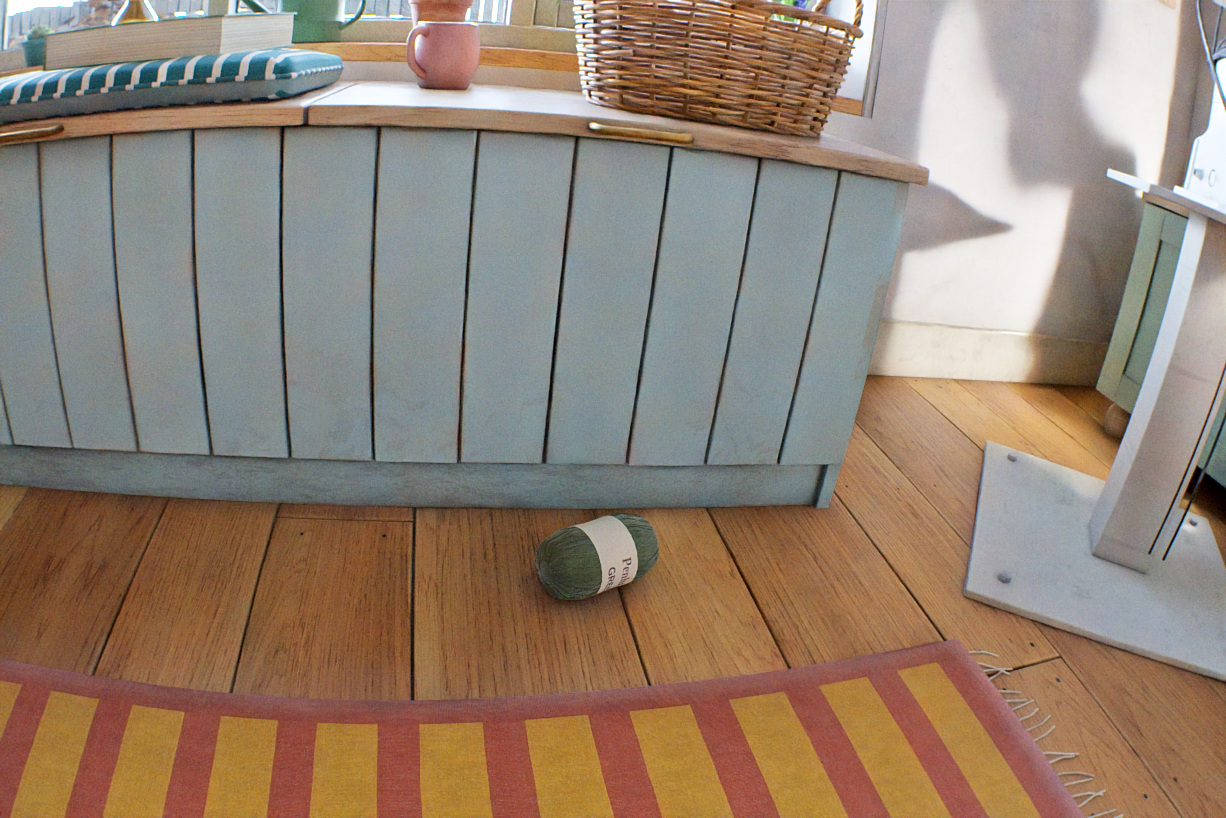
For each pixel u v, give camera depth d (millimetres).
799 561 875
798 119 822
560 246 770
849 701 660
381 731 577
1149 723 613
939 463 1141
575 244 771
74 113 600
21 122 589
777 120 810
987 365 1500
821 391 899
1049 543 923
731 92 777
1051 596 812
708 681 679
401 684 638
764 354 864
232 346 752
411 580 779
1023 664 717
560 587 743
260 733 548
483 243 755
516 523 889
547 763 572
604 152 734
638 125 705
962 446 1208
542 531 881
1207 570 868
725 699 657
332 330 765
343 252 732
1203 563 886
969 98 1247
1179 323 756
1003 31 1194
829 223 813
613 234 773
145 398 755
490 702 628
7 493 763
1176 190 733
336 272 740
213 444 795
